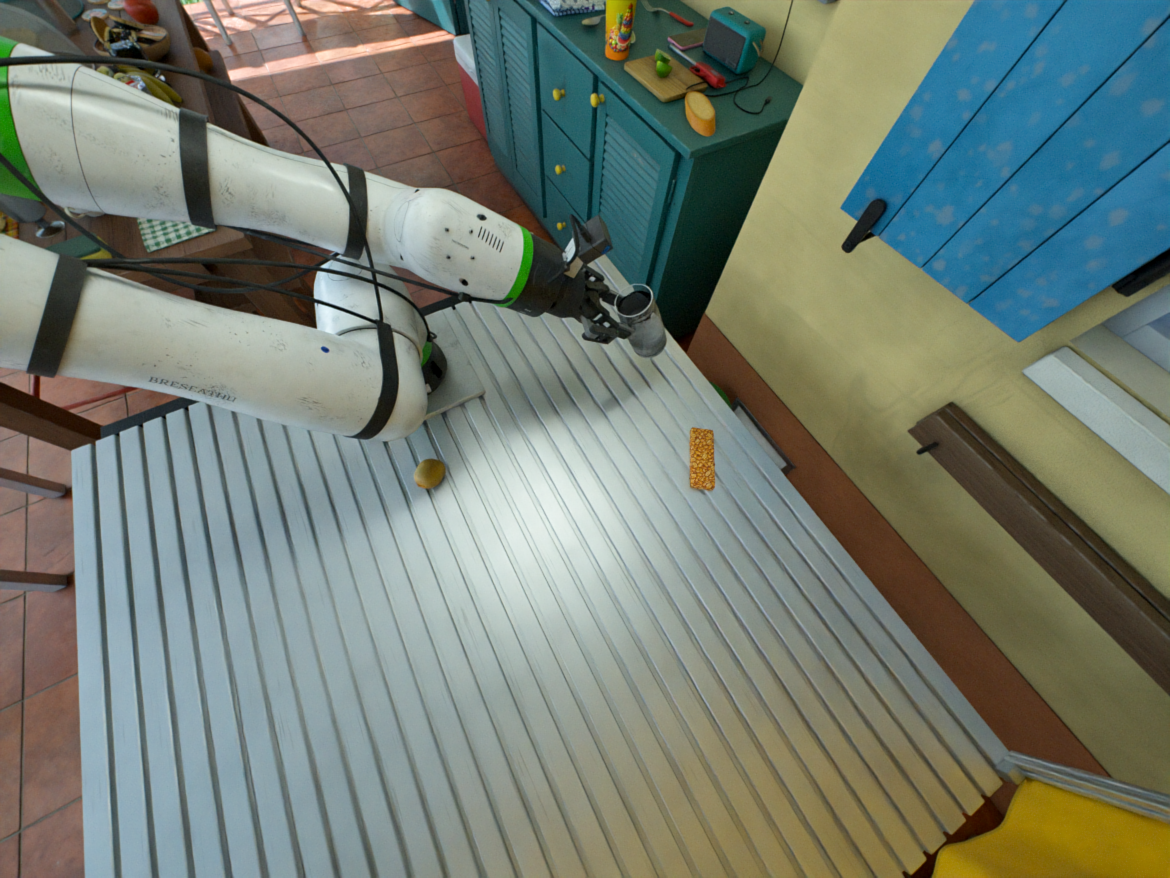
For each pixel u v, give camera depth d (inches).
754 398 49.77
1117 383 22.27
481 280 18.59
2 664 47.25
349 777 21.47
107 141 13.92
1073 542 25.50
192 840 20.03
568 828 20.81
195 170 15.43
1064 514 26.31
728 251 54.04
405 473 28.52
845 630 24.81
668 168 40.64
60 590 50.80
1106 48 16.29
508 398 31.35
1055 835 19.06
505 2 54.31
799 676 23.69
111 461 28.40
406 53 110.61
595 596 25.32
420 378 22.28
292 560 25.90
